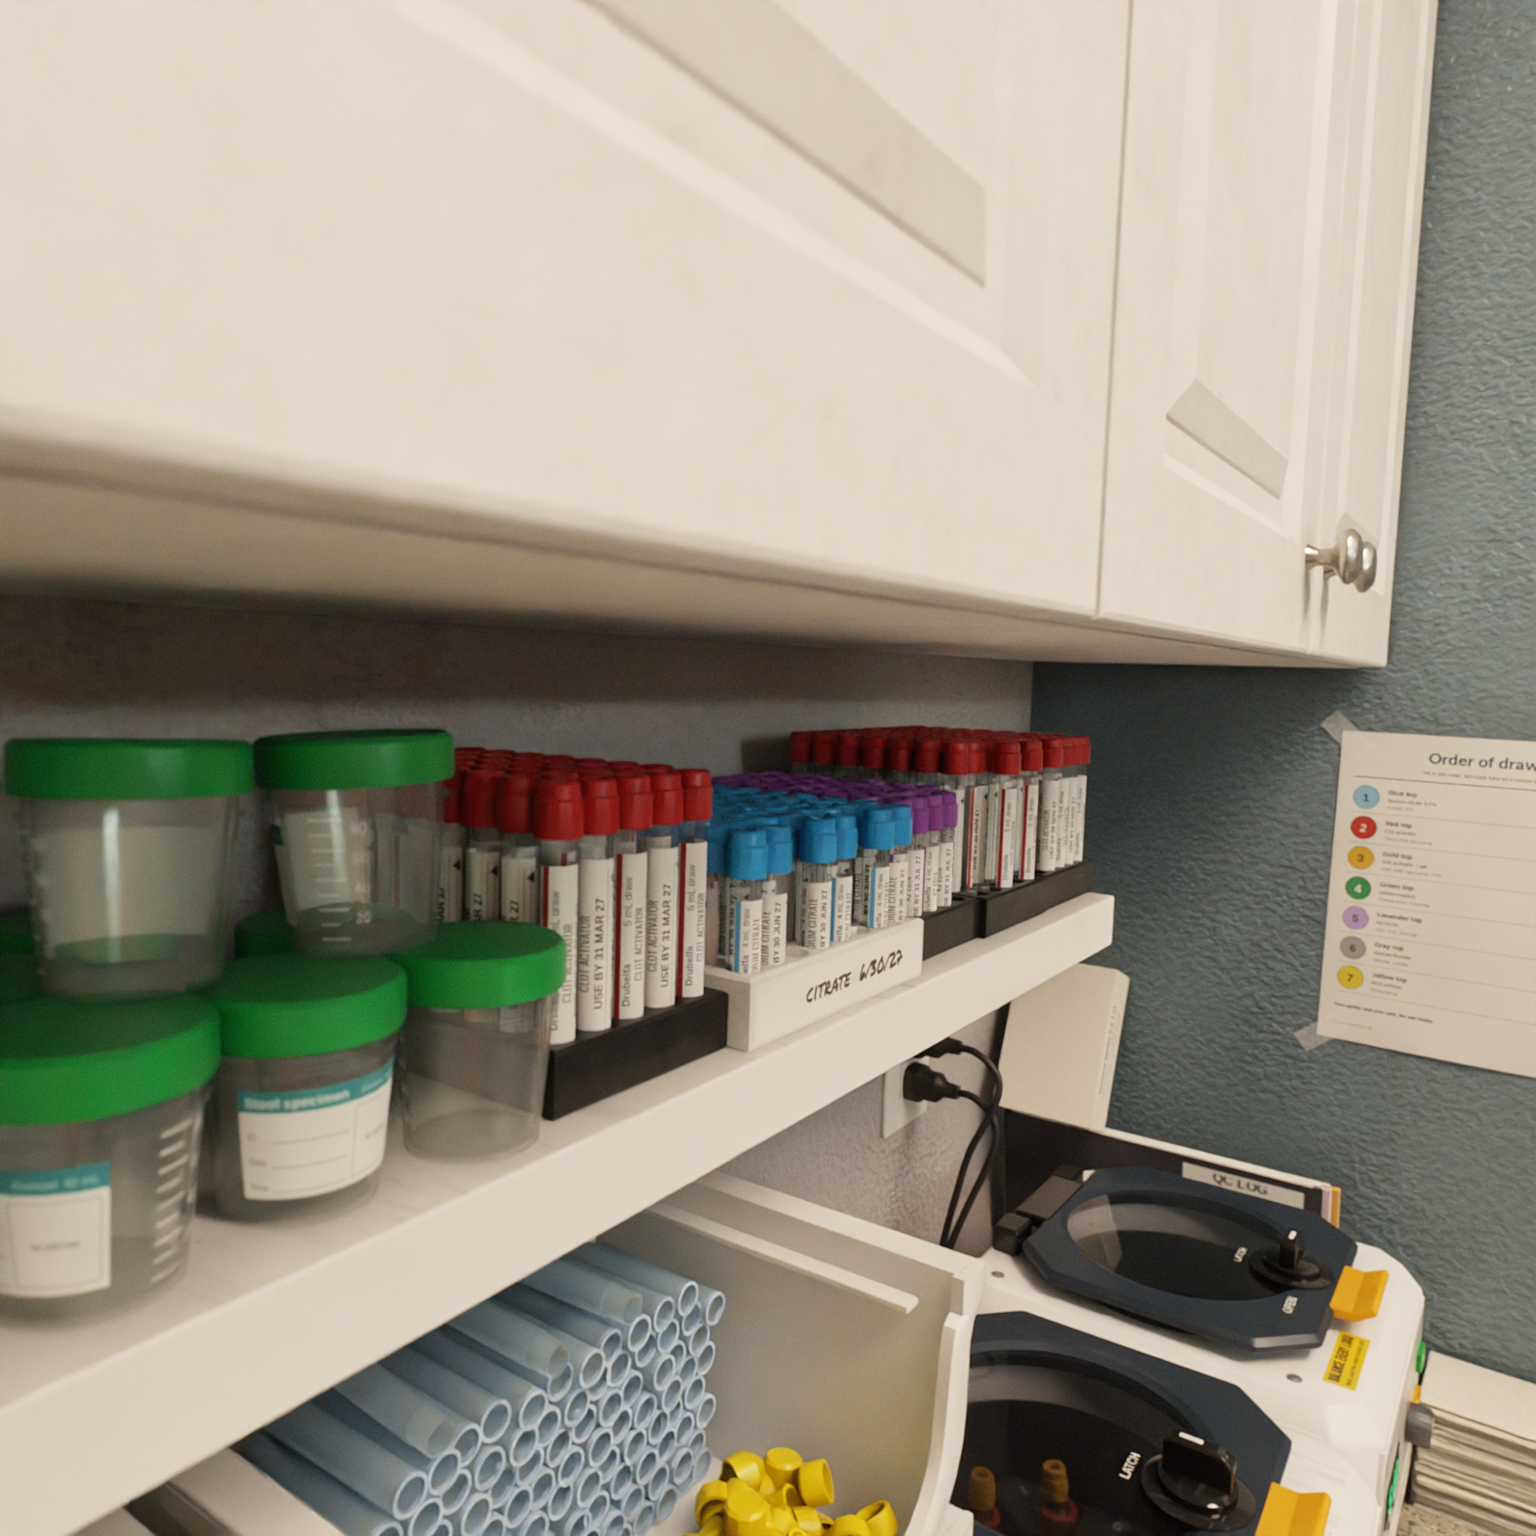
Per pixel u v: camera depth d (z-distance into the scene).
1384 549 0.934
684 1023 0.432
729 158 0.202
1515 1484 0.896
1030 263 0.302
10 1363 0.242
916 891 0.605
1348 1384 0.772
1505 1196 0.972
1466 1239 0.990
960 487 0.270
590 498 0.168
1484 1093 0.977
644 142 0.177
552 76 0.164
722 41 0.193
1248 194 0.478
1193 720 1.095
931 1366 0.528
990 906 0.663
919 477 0.253
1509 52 0.928
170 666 0.444
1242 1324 0.802
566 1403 0.488
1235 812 1.078
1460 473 0.962
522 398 0.156
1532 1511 0.889
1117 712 1.136
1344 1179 1.042
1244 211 0.474
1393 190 0.820
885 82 0.230
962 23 0.255
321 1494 0.426
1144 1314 0.825
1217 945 1.094
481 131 0.147
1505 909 0.960
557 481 0.162
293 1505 0.366
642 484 0.177
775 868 0.469
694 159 0.193
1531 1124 0.959
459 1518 0.440
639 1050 0.411
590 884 0.395
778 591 0.257
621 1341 0.518
